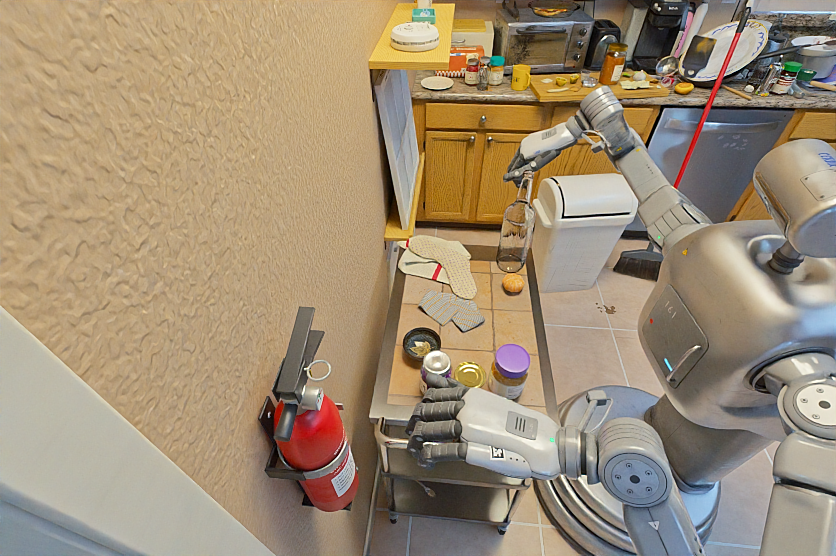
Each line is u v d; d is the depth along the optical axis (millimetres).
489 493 1452
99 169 260
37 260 223
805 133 2016
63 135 234
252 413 494
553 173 2306
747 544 1456
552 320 2180
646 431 510
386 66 1025
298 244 615
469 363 1004
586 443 530
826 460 634
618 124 1107
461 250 1280
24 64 211
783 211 673
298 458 517
